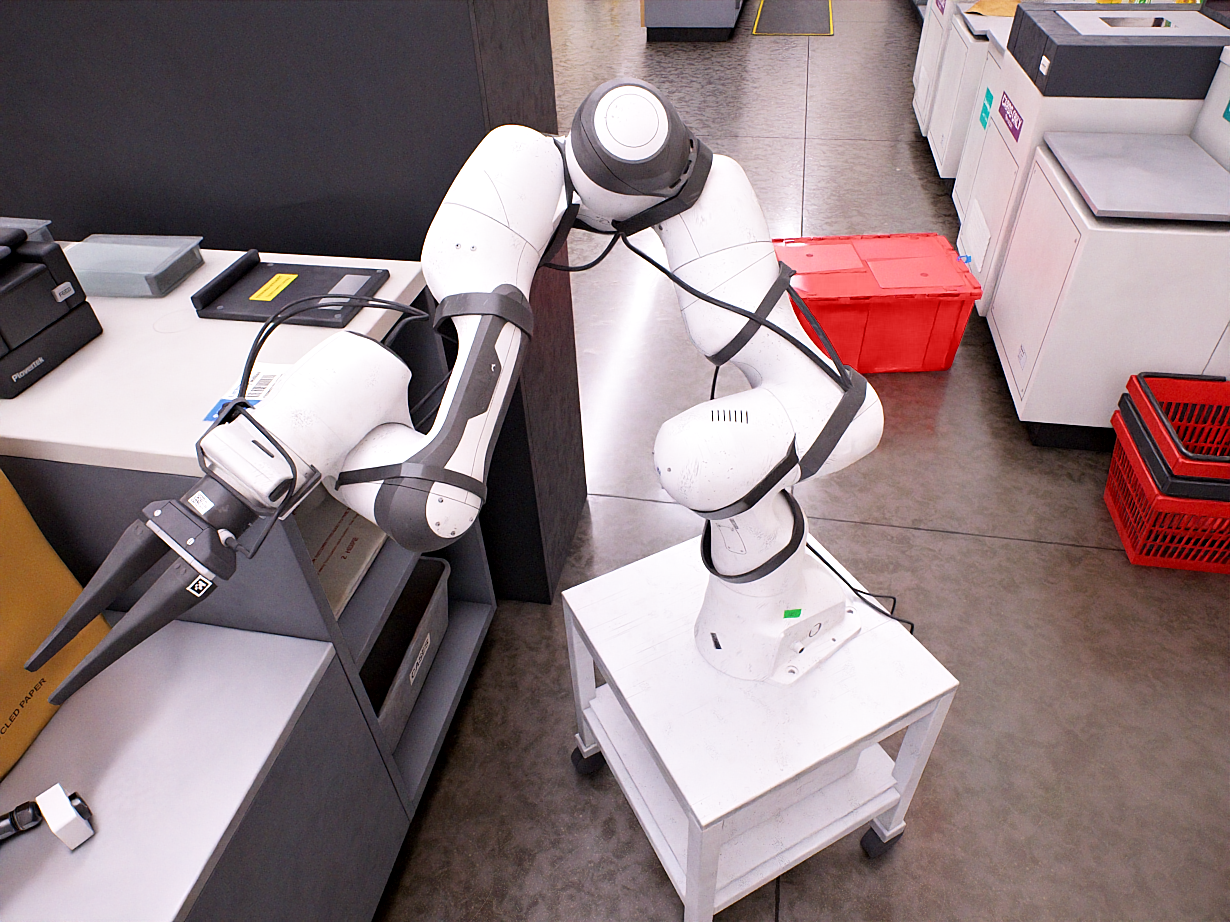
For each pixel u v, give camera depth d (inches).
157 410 32.80
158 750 32.87
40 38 43.17
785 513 34.52
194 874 28.94
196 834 30.08
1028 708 57.56
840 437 31.16
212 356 35.99
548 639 63.76
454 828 52.11
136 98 44.34
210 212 48.20
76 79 44.30
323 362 26.85
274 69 41.80
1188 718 56.53
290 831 34.86
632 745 46.92
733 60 205.91
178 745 33.02
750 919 47.28
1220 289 66.49
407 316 44.55
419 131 42.45
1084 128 79.28
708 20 218.42
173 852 29.58
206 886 29.46
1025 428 82.89
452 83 40.50
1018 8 89.84
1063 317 70.61
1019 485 76.11
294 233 48.01
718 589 37.24
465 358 27.95
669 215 30.81
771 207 130.33
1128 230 64.95
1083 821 51.13
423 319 29.29
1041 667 60.22
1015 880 48.49
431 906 48.42
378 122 42.56
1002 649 61.60
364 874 42.68
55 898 28.44
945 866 49.26
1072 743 55.33
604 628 41.76
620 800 53.21
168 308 39.73
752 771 35.32
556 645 63.27
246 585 35.31
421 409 48.83
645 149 27.98
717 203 30.49
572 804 53.10
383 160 43.90
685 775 35.28
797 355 30.96
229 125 44.32
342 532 47.00
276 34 40.61
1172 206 64.44
